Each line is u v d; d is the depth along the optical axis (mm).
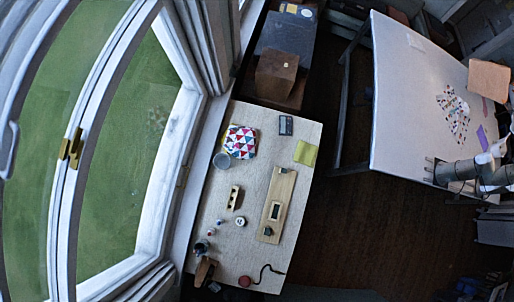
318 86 1968
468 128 1096
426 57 1179
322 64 2017
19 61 91
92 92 330
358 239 1725
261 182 1055
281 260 989
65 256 265
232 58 1054
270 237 992
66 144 288
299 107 1260
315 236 1722
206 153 1007
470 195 1000
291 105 1260
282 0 1426
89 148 321
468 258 1676
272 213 1011
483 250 1692
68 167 297
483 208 1681
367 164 1102
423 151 1036
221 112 1046
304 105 1925
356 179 1823
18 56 90
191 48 650
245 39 1131
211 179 1048
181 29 539
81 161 304
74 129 310
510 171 453
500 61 1362
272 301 1173
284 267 982
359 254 1699
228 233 1004
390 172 1005
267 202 1021
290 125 1093
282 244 1004
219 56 761
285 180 1043
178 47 593
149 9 363
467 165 739
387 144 1031
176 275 894
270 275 972
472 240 1725
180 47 592
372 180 1827
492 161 577
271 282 965
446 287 1607
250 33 1140
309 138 1104
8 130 96
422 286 1624
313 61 2018
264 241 987
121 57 340
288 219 1028
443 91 1130
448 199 1820
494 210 1416
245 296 1158
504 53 1261
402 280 1645
